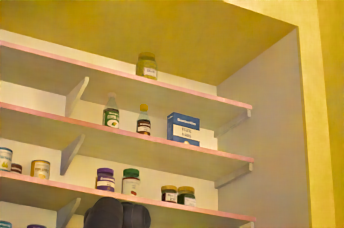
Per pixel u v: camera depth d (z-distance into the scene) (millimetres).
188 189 3124
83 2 3015
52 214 2974
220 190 3416
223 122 3472
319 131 2974
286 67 3176
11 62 2956
